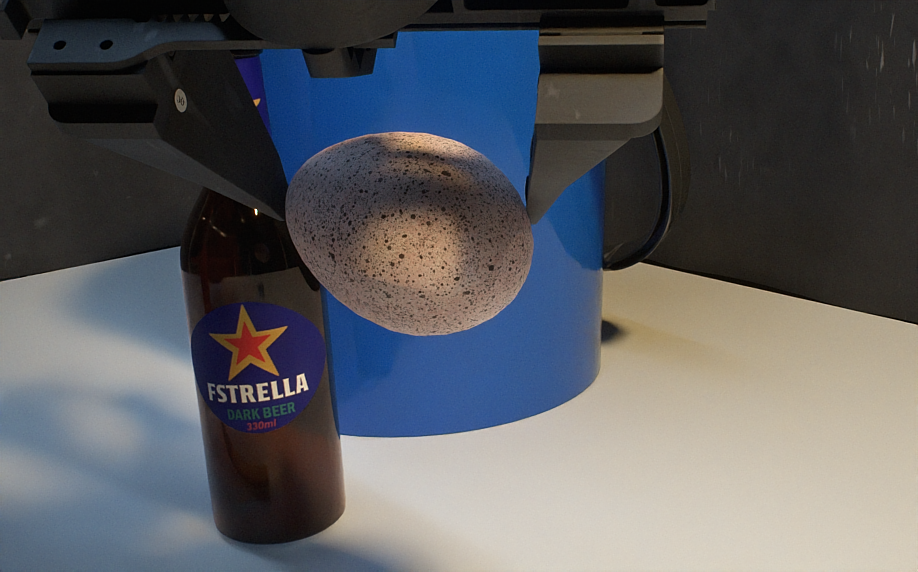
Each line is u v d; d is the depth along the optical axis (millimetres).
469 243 317
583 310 646
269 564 488
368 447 602
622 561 473
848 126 756
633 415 623
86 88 282
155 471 588
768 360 694
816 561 464
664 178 617
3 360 781
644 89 269
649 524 503
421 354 597
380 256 318
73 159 1018
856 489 523
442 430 611
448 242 316
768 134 819
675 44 868
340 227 324
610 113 266
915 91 715
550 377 632
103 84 280
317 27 251
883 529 486
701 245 890
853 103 750
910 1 706
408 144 330
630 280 884
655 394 651
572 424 616
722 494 526
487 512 522
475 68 559
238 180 325
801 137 794
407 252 316
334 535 510
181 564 492
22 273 1012
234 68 326
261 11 252
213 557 496
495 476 559
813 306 793
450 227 316
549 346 626
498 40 560
